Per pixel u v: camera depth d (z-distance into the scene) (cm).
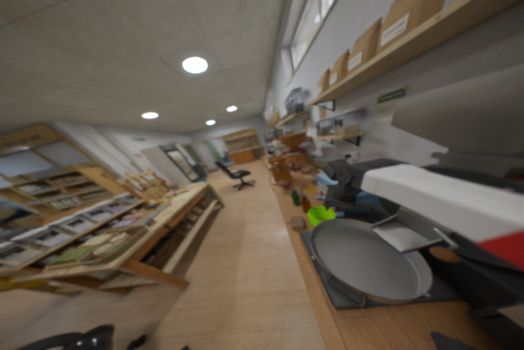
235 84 220.9
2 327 105.7
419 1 31.0
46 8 73.6
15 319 109.9
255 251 123.0
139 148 331.5
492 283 21.6
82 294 119.2
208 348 69.5
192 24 101.7
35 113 172.8
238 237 146.4
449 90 15.0
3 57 94.4
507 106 12.1
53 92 141.5
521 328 18.4
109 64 121.5
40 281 91.1
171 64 141.5
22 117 175.3
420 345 23.4
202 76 177.1
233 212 202.7
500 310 19.8
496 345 21.8
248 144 635.4
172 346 73.2
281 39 130.6
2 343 94.1
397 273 31.3
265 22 114.5
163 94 199.5
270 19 112.8
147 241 90.0
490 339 22.5
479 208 9.8
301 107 129.0
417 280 29.3
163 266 101.0
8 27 78.1
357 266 34.7
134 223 106.2
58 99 155.0
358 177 20.5
